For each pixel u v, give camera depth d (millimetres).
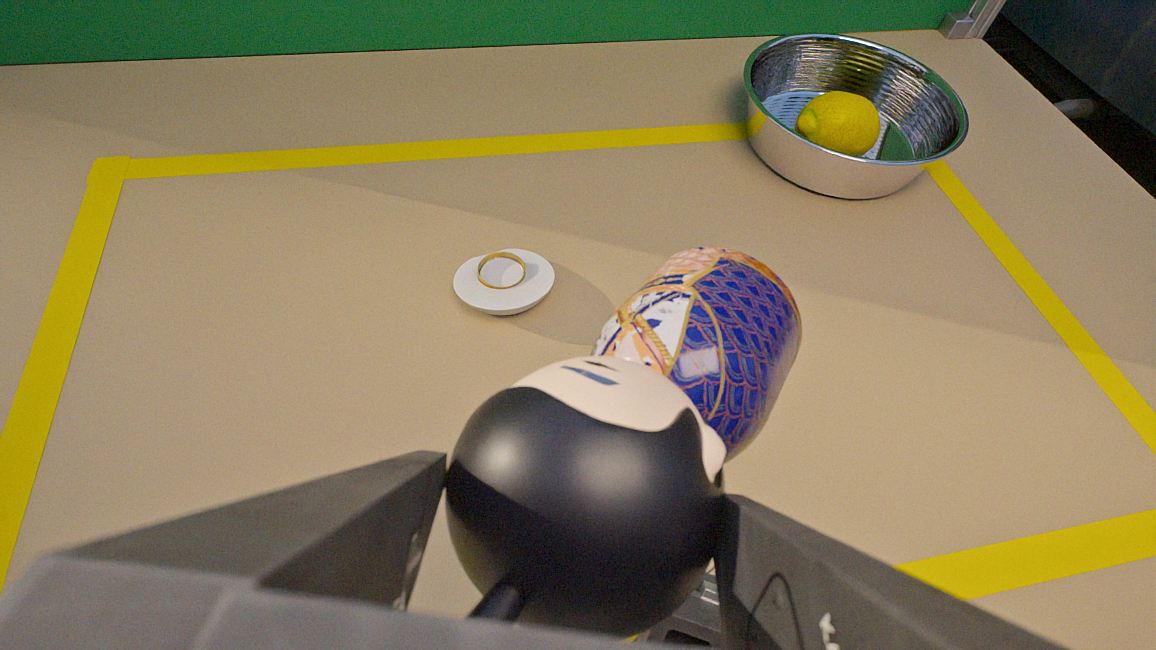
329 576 72
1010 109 779
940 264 603
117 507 407
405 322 513
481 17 740
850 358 527
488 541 129
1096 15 1558
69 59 683
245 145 628
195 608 50
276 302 515
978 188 679
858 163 594
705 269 205
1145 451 494
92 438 433
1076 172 711
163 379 465
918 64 694
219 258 538
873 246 611
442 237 573
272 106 668
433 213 591
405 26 730
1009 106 783
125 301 504
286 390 467
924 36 875
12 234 536
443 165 633
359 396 469
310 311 512
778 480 455
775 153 643
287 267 538
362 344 497
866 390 508
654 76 761
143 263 528
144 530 62
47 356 468
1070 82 1723
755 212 627
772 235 609
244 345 488
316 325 504
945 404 506
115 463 424
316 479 97
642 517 124
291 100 677
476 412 148
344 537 76
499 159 645
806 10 823
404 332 507
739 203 634
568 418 131
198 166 604
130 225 552
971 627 69
